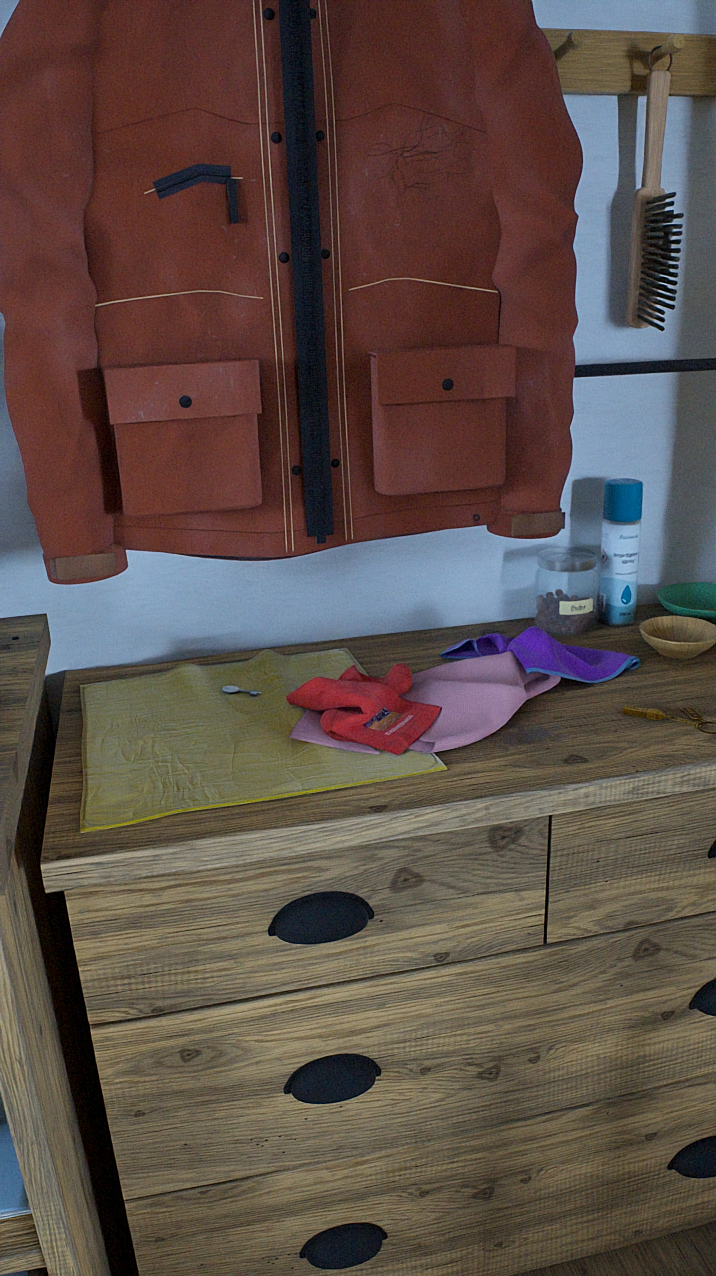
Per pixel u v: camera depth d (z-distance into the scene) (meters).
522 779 0.945
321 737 1.027
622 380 1.295
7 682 1.018
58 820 0.907
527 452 1.106
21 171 0.907
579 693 1.127
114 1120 0.966
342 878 0.925
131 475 0.980
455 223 1.012
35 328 0.946
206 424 0.979
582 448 1.315
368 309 1.017
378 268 1.005
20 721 0.925
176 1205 1.024
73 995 1.149
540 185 1.012
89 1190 1.057
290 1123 1.018
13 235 0.910
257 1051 0.975
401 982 0.984
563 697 1.119
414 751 1.003
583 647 1.224
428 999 0.999
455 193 1.003
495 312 1.063
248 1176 1.036
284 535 1.074
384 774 0.960
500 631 1.328
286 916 0.917
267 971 0.943
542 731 1.038
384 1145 1.058
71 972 1.159
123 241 0.953
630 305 1.227
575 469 1.324
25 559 1.205
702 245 1.255
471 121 0.986
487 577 1.350
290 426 1.032
